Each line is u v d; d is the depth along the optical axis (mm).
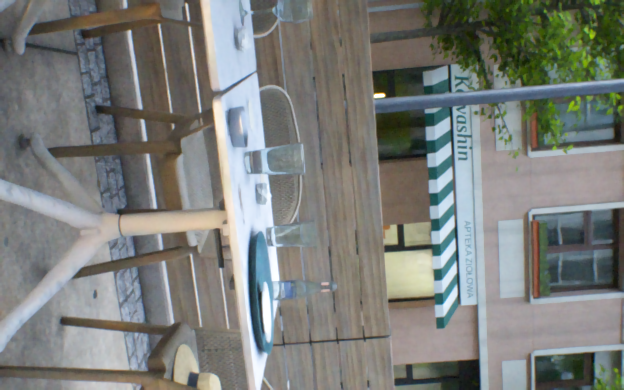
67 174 2151
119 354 2992
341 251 3302
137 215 2053
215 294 3365
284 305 3372
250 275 1795
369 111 3141
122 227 2042
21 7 2322
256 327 1794
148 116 2824
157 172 3226
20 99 2261
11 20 2243
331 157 3195
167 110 3156
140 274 3334
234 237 1682
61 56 2624
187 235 2520
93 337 2717
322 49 3080
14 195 1877
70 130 2653
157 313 3381
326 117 3152
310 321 3391
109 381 1998
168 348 2132
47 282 1972
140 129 3175
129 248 3226
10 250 2116
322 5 3035
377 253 3300
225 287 3356
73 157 2661
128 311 3142
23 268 2190
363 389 3474
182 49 3090
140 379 2000
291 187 3017
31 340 2205
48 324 2334
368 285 3340
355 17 3044
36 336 2241
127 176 3220
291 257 3313
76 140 2704
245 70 2052
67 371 1995
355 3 3030
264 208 2241
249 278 1794
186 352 2260
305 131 3169
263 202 2067
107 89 3099
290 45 3079
